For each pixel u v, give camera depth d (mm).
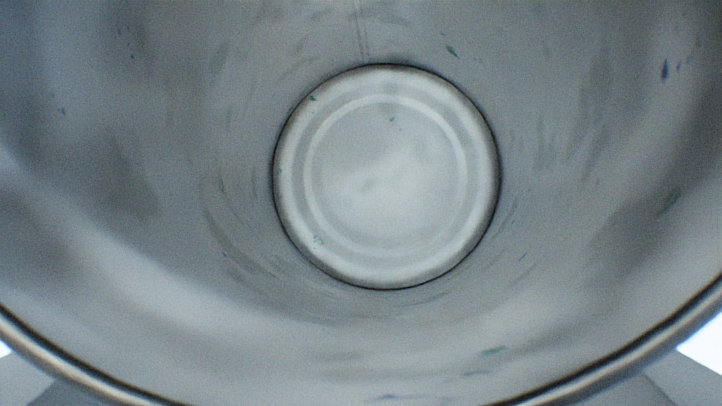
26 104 82
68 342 51
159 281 87
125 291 73
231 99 182
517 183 203
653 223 71
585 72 129
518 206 188
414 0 185
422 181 244
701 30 79
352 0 188
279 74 211
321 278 216
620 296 59
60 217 76
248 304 107
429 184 244
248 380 60
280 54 199
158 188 121
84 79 100
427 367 67
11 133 76
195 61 149
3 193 67
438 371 64
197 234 128
